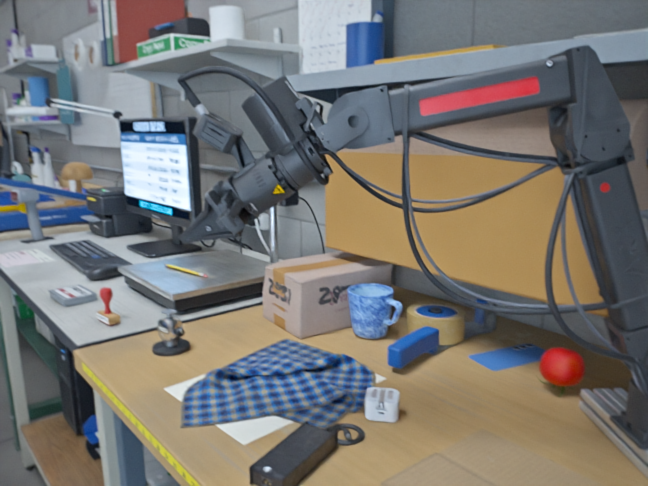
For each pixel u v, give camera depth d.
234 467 0.673
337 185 1.165
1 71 3.836
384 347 1.029
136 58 1.988
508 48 0.764
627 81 0.947
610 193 0.600
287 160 0.629
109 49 2.009
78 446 1.981
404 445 0.716
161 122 1.695
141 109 2.507
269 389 0.857
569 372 0.823
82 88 3.110
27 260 1.730
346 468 0.669
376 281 1.145
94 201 2.096
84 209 2.323
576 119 0.572
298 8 1.599
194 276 1.321
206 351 1.019
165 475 1.426
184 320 1.189
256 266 1.409
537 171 0.686
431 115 0.602
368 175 1.088
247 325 1.149
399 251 1.051
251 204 0.647
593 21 0.976
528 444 0.716
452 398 0.838
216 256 1.523
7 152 4.741
